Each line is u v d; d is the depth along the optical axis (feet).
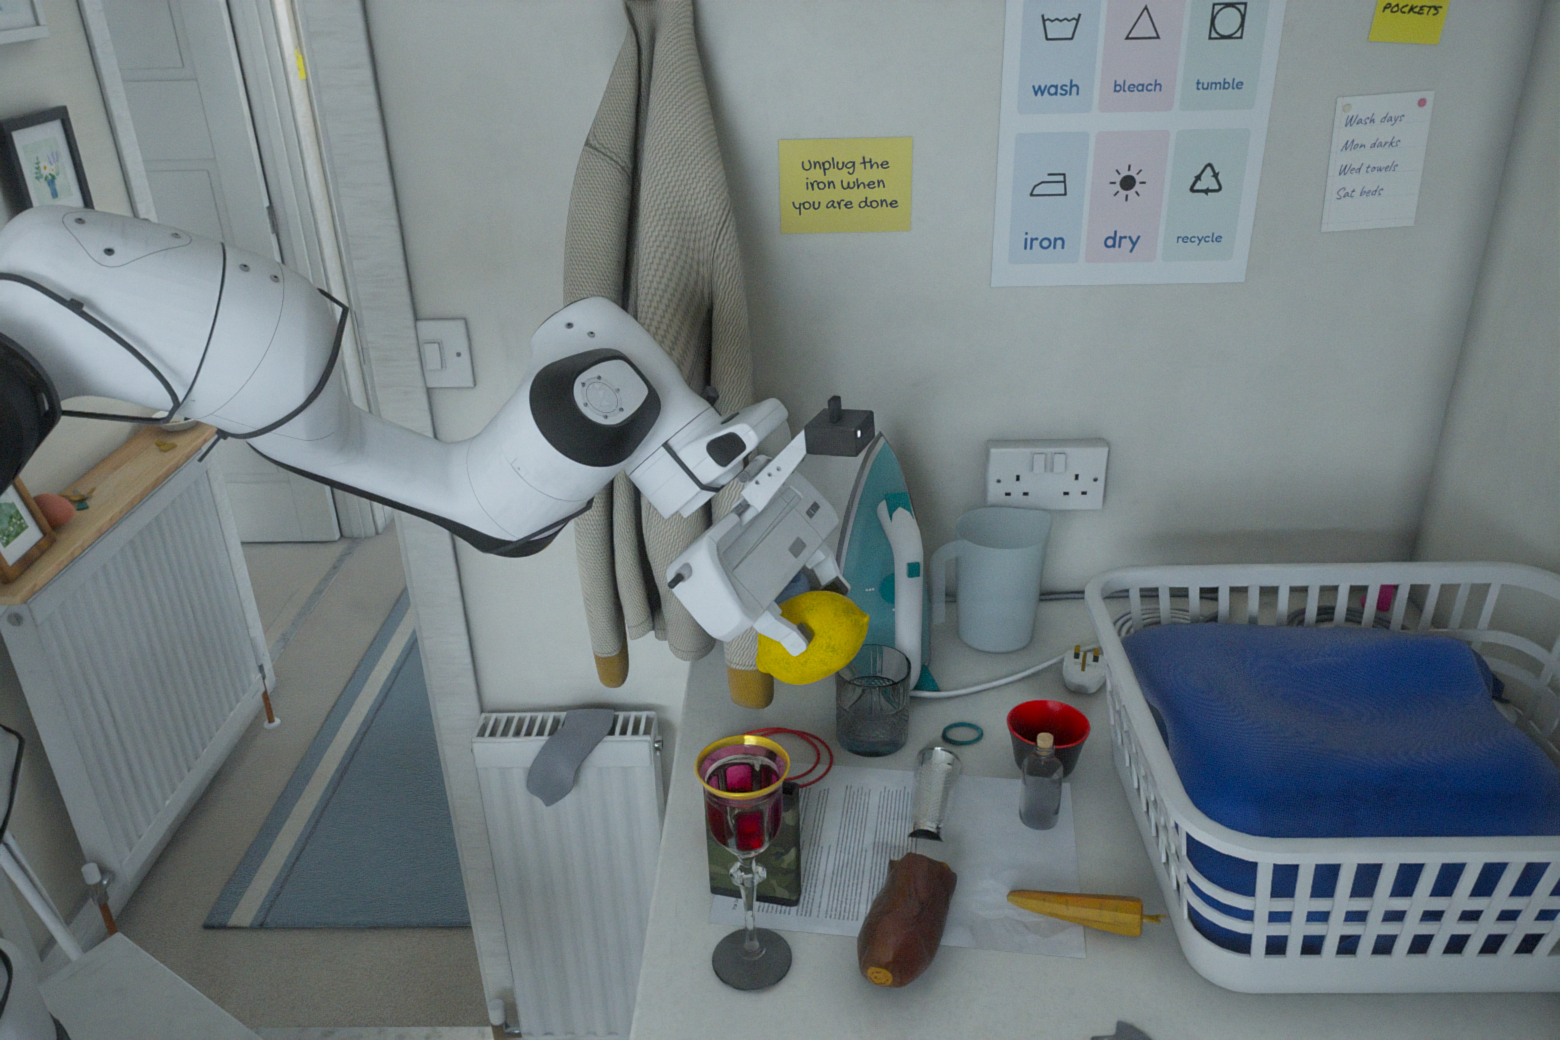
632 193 4.152
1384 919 3.283
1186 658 3.736
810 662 3.154
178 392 2.316
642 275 3.967
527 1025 6.081
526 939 5.793
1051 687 4.621
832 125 4.392
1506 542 4.442
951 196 4.501
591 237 3.964
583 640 5.406
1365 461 4.962
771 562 3.103
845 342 4.762
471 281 4.672
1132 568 4.110
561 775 5.248
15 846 5.582
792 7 4.215
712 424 3.090
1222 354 4.763
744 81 4.328
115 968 3.695
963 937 3.500
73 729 6.847
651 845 5.517
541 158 4.459
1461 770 3.322
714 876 3.642
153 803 7.658
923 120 4.380
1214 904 3.322
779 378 4.834
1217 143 4.397
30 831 6.931
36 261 2.133
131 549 7.452
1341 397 4.837
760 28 4.247
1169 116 4.357
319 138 11.079
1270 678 3.748
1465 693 3.631
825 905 3.626
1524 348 4.312
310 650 10.472
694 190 4.012
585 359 2.869
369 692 9.820
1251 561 5.179
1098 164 4.436
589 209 3.969
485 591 5.298
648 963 3.442
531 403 2.775
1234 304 4.672
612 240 3.995
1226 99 4.328
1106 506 5.070
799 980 3.375
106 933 7.558
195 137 10.501
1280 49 4.255
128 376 2.261
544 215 4.553
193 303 2.258
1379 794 3.347
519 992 5.976
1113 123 4.371
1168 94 4.323
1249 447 4.941
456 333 4.737
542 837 5.526
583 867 5.582
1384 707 3.633
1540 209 4.206
